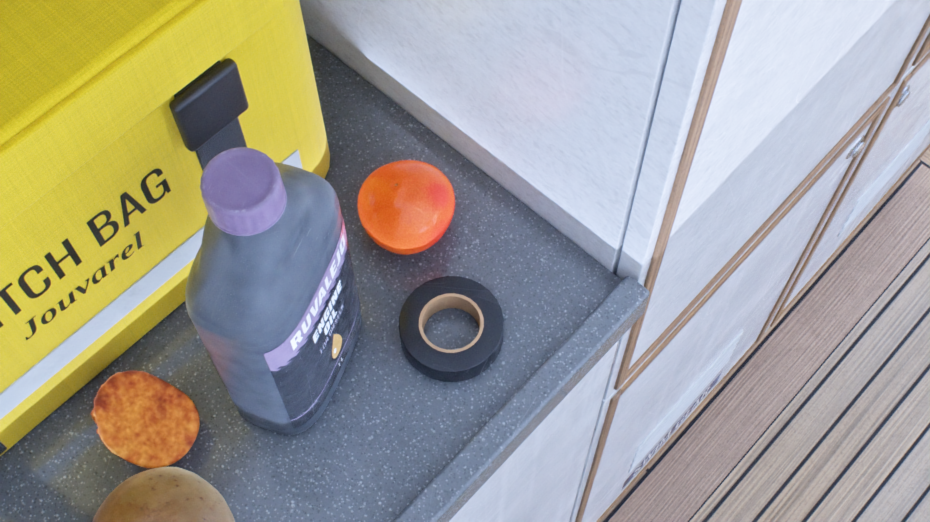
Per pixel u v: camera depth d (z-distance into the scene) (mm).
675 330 1078
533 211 857
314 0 872
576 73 687
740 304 1323
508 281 834
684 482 1718
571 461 1105
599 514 1576
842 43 846
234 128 724
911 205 1907
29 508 767
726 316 1297
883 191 1762
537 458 959
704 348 1325
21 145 583
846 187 1376
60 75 590
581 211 806
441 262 840
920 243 1878
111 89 606
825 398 1771
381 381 803
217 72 667
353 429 789
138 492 702
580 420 1002
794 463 1729
